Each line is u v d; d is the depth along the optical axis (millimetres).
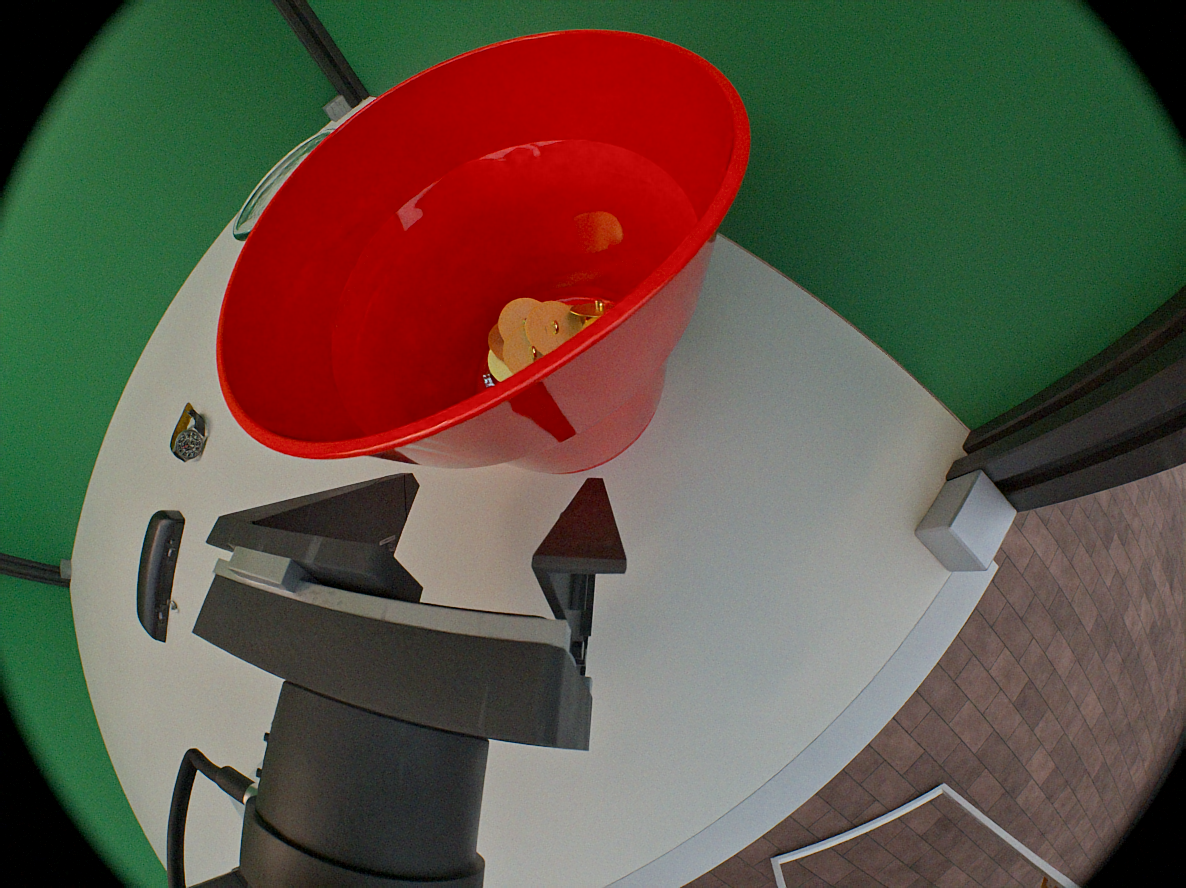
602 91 128
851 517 195
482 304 237
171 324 439
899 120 101
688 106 104
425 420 66
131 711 255
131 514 339
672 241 150
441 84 128
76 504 411
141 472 352
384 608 72
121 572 320
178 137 294
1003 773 612
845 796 753
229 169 416
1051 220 75
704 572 203
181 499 307
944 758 708
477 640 68
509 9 176
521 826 176
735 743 174
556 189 181
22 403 217
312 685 59
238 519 87
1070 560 755
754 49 120
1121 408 64
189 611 266
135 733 244
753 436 218
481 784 74
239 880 84
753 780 165
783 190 184
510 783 186
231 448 302
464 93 135
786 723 172
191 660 251
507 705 60
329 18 297
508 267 227
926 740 746
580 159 164
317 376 133
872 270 178
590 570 78
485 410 65
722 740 176
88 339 334
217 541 82
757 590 195
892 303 183
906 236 144
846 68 99
